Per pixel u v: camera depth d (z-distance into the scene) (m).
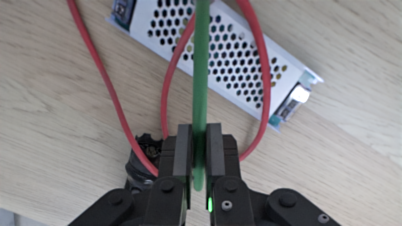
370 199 0.276
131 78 0.217
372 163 0.246
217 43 0.177
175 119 0.237
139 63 0.208
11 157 0.290
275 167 0.261
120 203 0.076
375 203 0.279
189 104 0.226
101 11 0.187
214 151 0.089
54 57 0.212
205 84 0.089
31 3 0.188
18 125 0.260
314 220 0.067
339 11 0.172
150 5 0.167
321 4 0.171
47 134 0.264
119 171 0.287
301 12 0.175
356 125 0.223
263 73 0.180
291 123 0.228
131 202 0.076
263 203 0.078
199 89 0.090
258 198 0.079
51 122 0.254
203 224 0.332
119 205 0.076
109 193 0.080
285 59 0.179
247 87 0.195
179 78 0.212
